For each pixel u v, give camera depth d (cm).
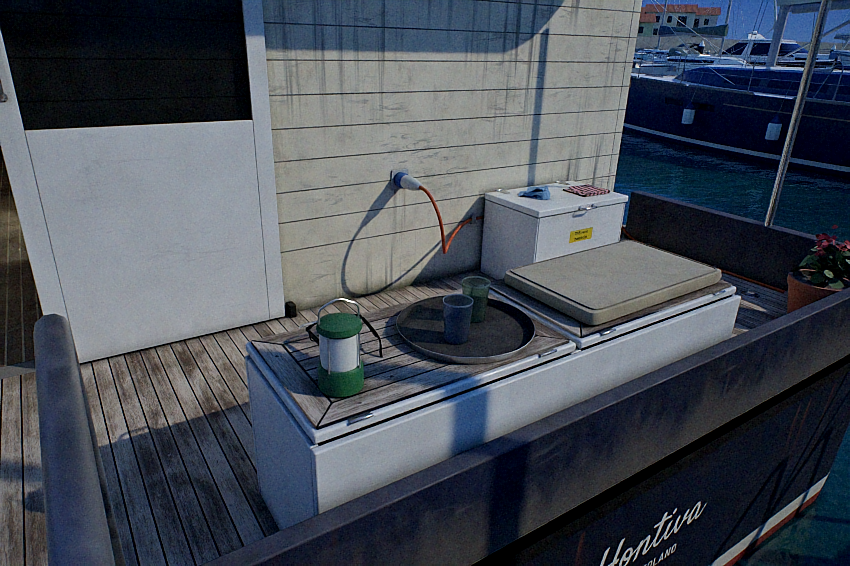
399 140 259.4
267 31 213.4
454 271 303.9
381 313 155.4
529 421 141.4
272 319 251.9
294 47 220.7
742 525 239.6
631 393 151.5
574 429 141.2
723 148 1238.3
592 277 171.8
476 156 286.5
